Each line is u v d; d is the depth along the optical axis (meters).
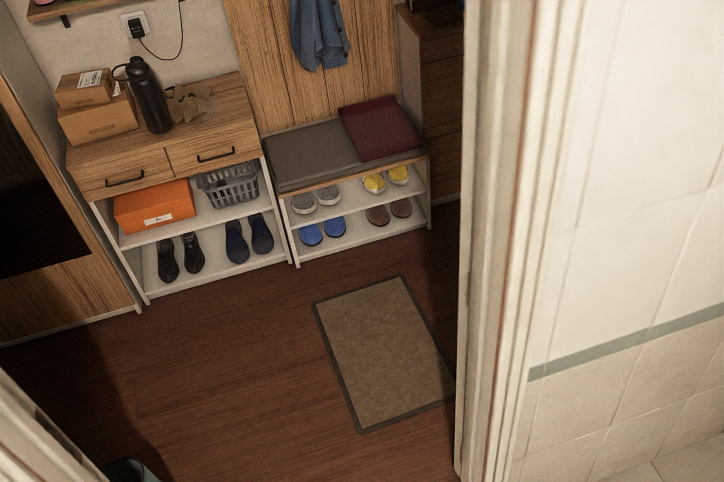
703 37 0.805
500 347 1.183
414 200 2.860
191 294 2.679
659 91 0.849
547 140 0.825
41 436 1.046
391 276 2.637
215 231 2.829
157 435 2.223
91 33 2.147
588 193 0.954
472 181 1.078
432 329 2.426
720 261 1.227
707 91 0.878
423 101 2.424
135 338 2.540
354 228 2.770
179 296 2.678
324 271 2.699
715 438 2.017
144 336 2.543
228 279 2.720
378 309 2.514
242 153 2.252
